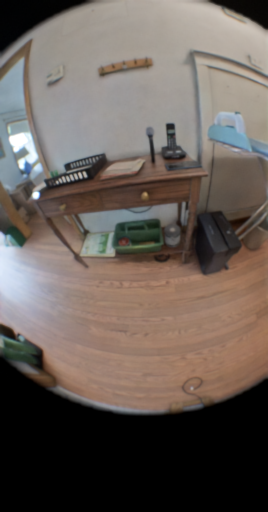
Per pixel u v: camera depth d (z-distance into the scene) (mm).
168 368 295
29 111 458
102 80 459
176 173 461
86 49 292
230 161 747
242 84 409
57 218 1613
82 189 477
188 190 517
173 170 483
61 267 963
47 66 293
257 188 875
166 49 341
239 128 342
